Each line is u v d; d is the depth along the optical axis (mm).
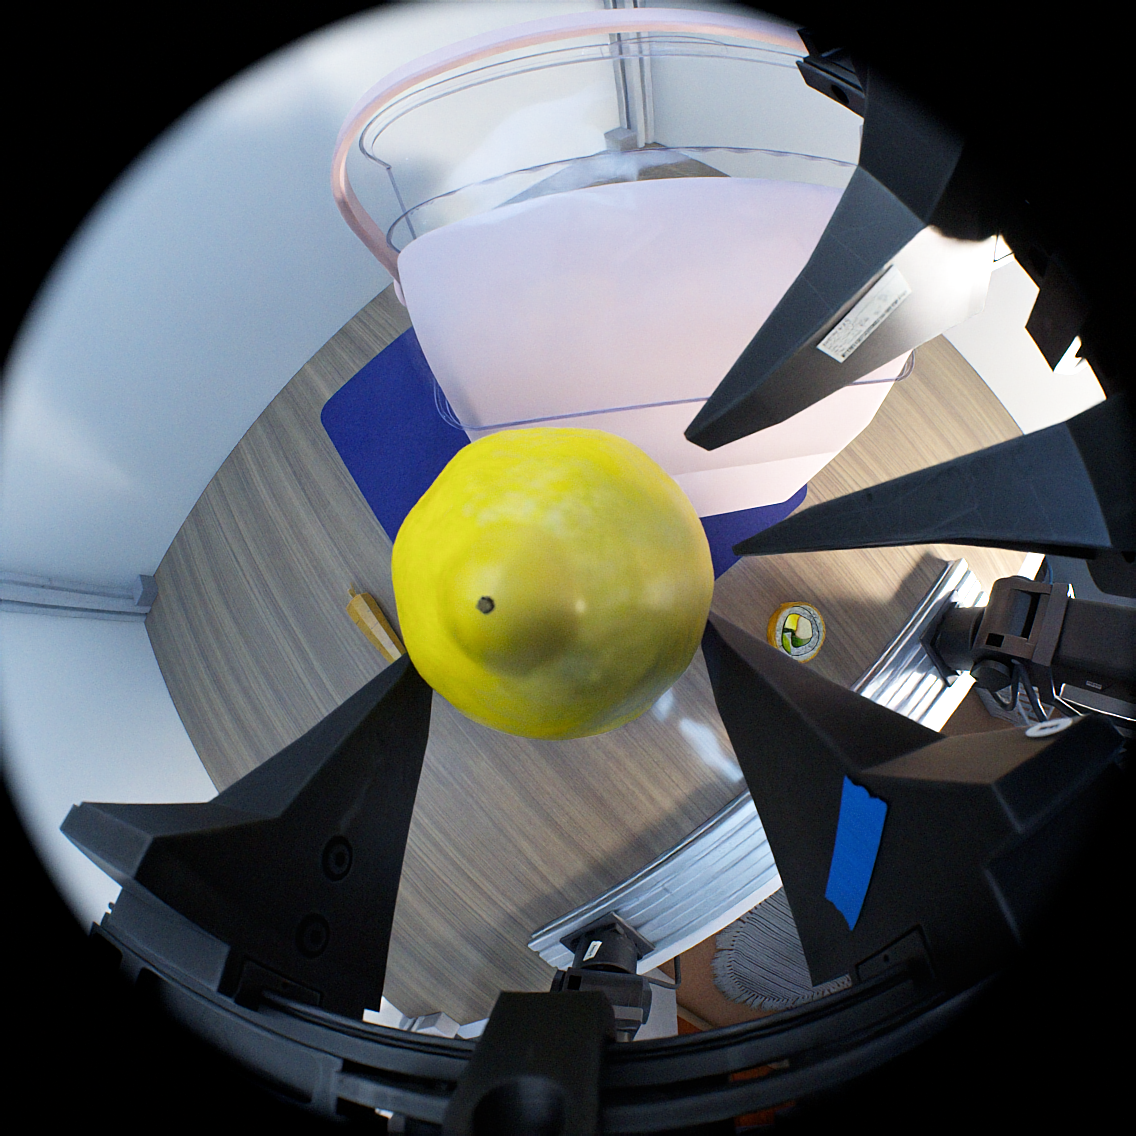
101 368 262
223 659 487
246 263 329
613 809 392
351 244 413
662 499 70
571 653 58
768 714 66
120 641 460
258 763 462
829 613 380
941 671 319
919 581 365
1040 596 186
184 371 369
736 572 400
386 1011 377
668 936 339
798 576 389
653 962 363
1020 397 319
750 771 76
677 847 367
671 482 78
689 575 70
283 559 483
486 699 64
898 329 57
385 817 72
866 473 387
